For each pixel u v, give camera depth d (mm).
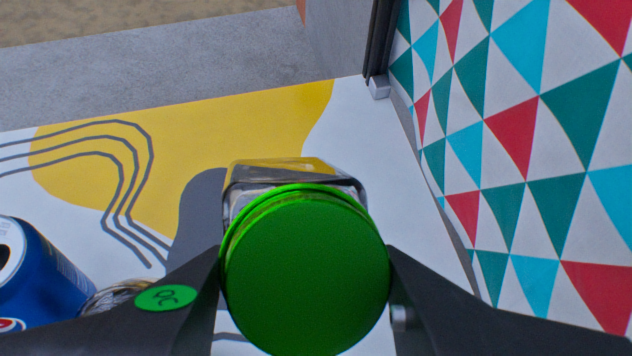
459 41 353
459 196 406
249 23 1783
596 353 87
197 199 441
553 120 275
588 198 253
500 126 324
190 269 122
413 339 103
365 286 123
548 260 295
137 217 430
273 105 504
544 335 90
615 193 233
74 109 1544
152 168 458
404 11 447
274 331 121
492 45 307
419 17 427
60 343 87
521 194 320
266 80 1632
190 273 119
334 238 120
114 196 441
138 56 1677
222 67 1659
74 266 350
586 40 238
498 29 297
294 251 119
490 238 373
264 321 120
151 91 1593
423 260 415
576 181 262
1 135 474
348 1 1171
